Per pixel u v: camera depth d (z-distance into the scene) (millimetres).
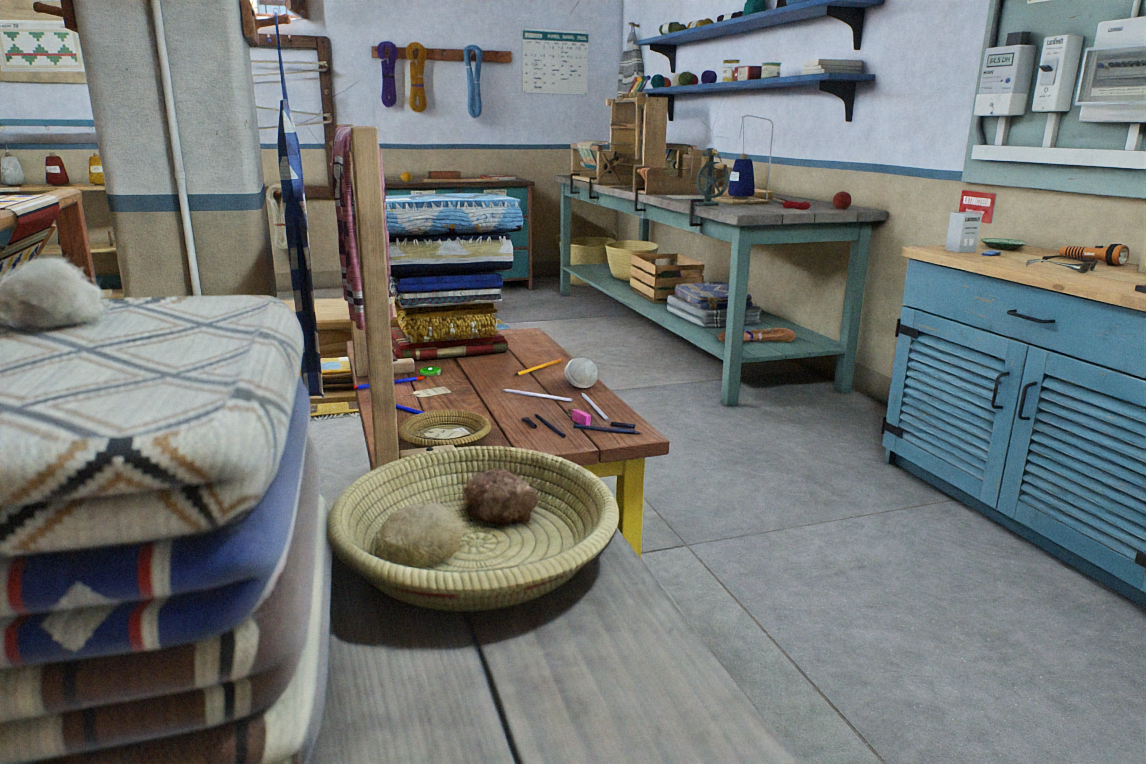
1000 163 2599
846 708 1563
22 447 369
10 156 4467
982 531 2253
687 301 3771
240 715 440
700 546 2156
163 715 423
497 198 2003
